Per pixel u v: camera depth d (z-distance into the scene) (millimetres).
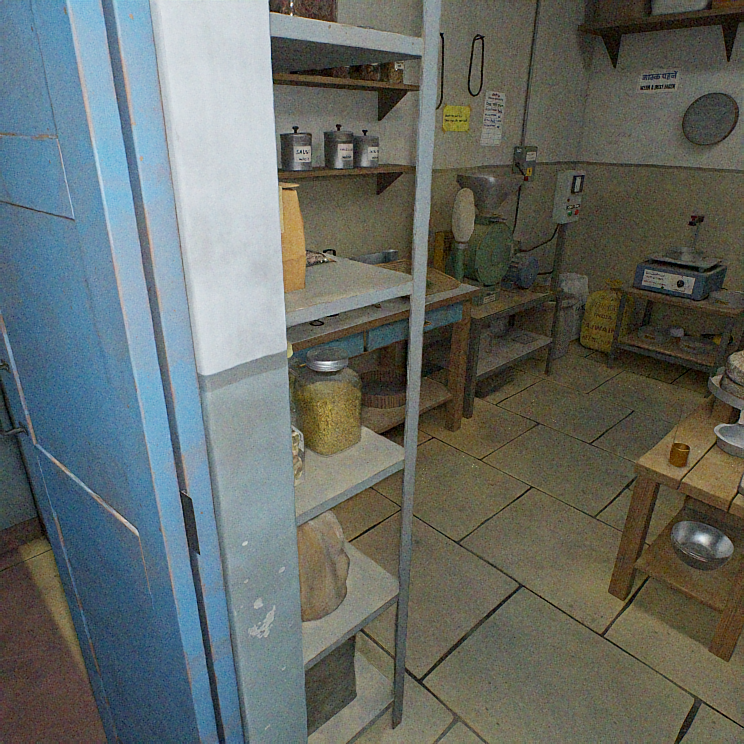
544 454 2804
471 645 1763
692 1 3140
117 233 541
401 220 3052
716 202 3569
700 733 1516
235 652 837
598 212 4136
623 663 1712
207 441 687
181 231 580
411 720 1538
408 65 2750
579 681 1654
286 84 2282
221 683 845
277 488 777
